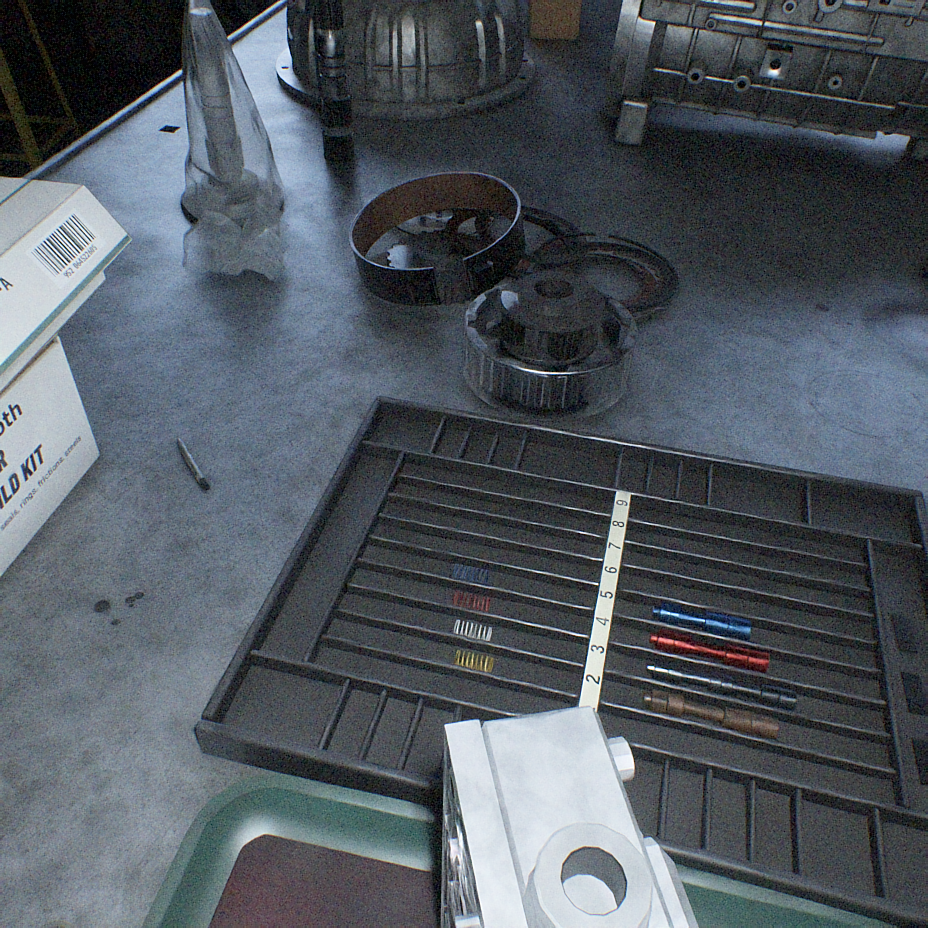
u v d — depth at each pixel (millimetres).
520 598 551
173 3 3913
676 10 1033
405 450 646
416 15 1169
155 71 4031
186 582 583
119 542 609
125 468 666
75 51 4168
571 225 954
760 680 510
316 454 683
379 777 451
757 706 493
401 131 1184
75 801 469
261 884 432
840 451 700
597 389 702
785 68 1037
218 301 849
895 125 1098
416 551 580
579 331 700
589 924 217
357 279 888
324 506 596
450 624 541
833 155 1149
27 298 530
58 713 508
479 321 760
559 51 1456
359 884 433
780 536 605
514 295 717
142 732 500
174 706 513
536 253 885
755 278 905
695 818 452
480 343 707
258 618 522
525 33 1527
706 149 1158
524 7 1647
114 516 628
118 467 667
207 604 570
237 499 644
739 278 905
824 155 1148
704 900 423
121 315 826
